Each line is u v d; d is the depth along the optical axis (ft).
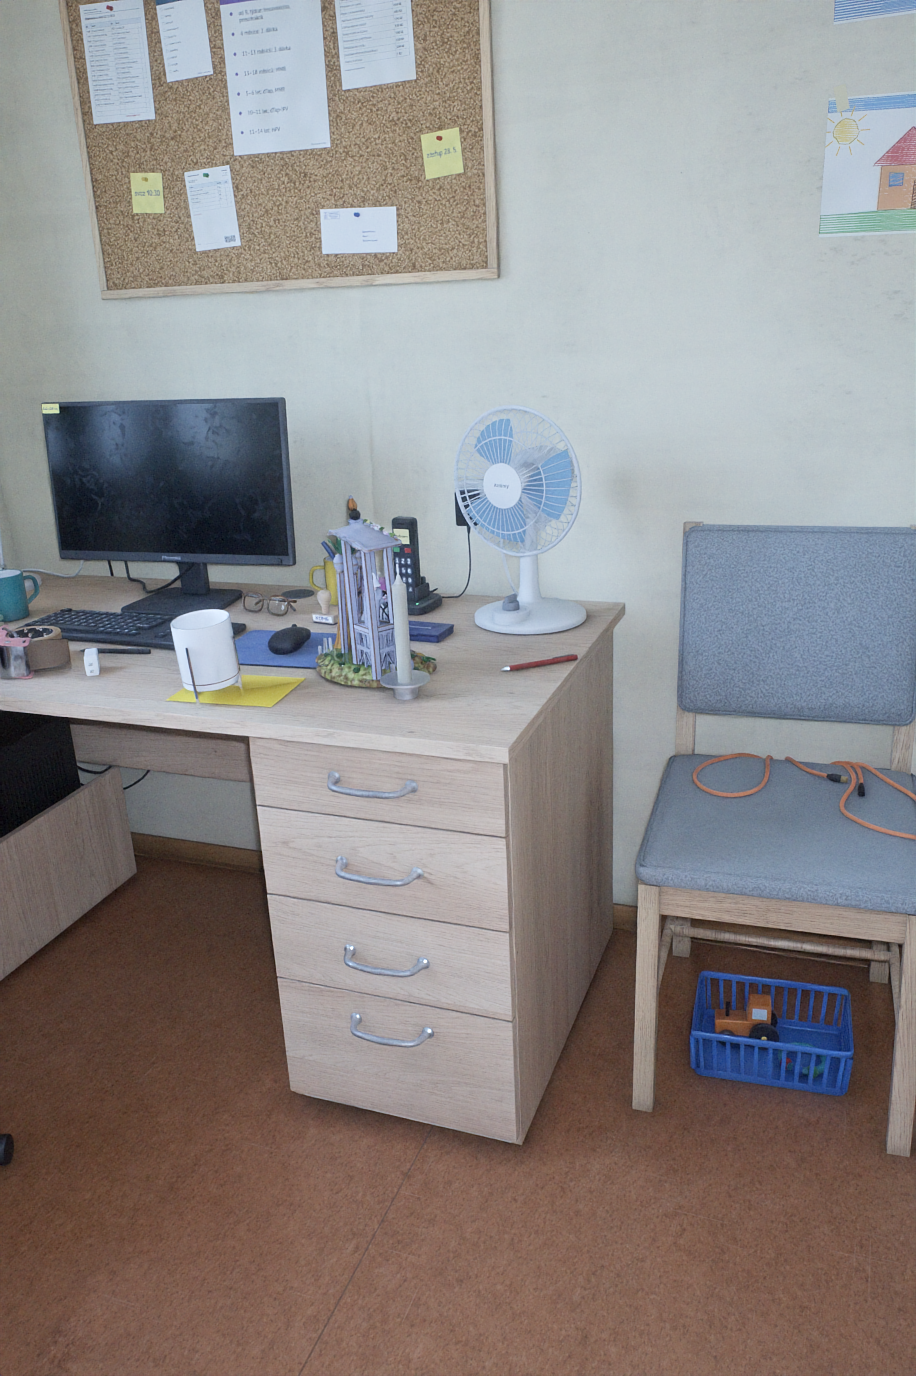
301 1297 5.142
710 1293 5.058
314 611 7.226
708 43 5.980
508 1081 5.733
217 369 7.684
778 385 6.431
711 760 6.709
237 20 6.789
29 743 7.947
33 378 8.251
